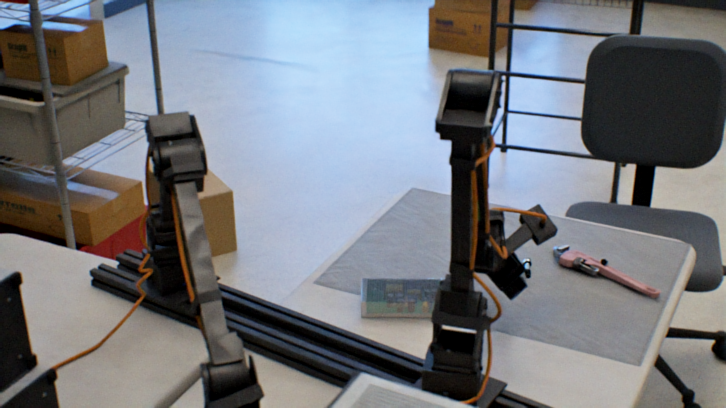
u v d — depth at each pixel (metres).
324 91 5.418
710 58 2.946
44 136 3.012
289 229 4.013
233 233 3.823
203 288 1.544
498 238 1.909
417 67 5.761
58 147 2.969
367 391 1.293
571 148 4.718
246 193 4.307
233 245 3.844
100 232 3.240
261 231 4.000
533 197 4.258
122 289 2.166
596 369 1.931
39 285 2.219
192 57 5.942
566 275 2.244
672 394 3.053
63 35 3.007
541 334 2.037
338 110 5.167
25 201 3.280
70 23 3.117
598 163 4.565
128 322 2.085
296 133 4.897
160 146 1.650
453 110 1.581
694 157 3.049
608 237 2.400
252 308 2.059
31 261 2.313
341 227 4.026
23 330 1.603
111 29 6.454
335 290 2.193
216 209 3.744
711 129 3.010
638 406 3.002
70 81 3.042
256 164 4.574
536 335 2.034
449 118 1.560
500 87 1.619
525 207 4.176
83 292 2.191
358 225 4.041
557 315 2.099
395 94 5.371
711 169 4.501
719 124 3.006
